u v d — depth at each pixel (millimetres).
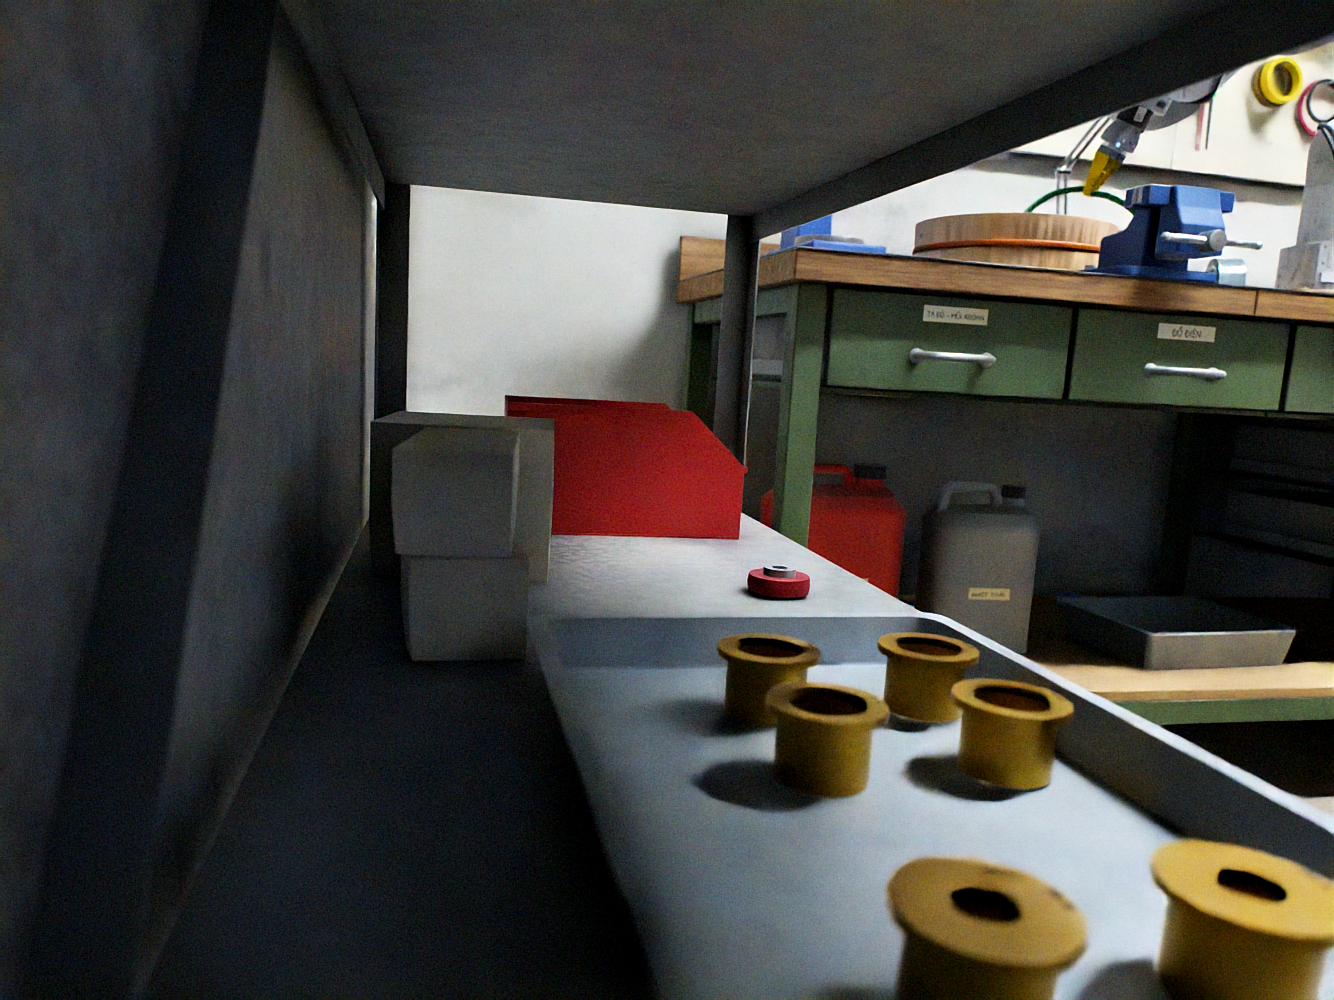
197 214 324
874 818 385
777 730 415
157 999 258
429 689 506
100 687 252
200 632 388
